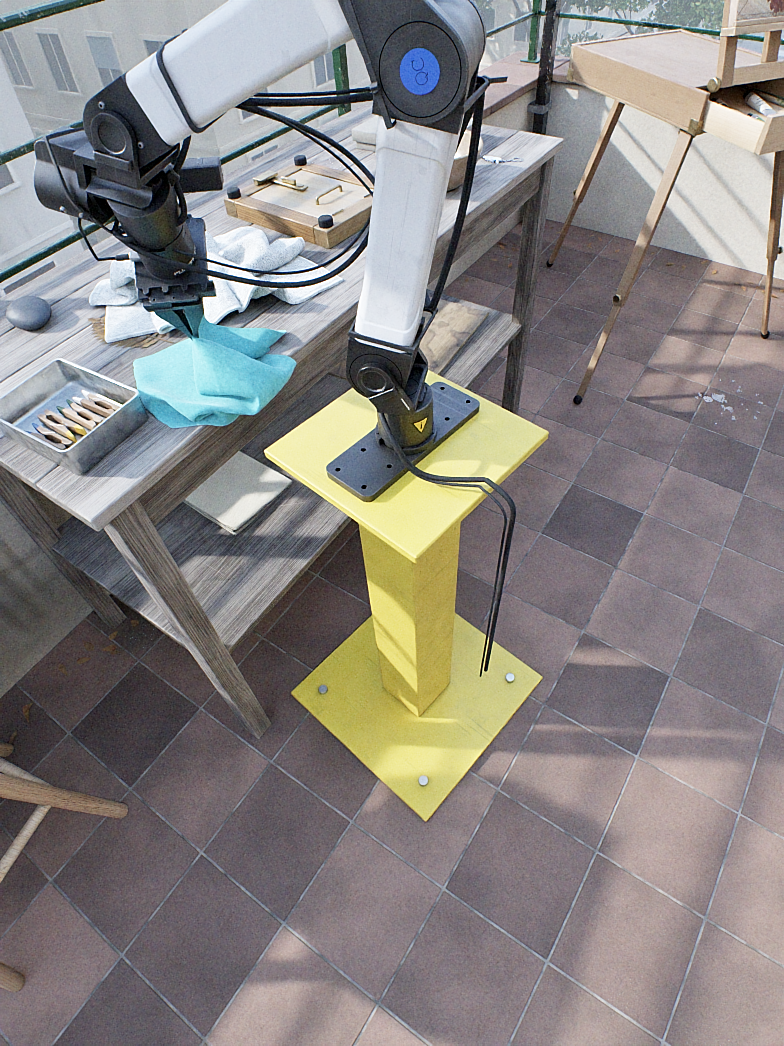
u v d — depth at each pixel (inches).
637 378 72.52
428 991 36.29
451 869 40.62
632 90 55.03
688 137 52.38
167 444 26.33
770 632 50.46
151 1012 36.10
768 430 65.86
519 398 67.67
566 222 81.85
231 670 38.86
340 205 38.29
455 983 36.48
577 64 60.06
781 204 61.96
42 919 39.57
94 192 19.68
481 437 27.01
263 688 49.74
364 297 20.77
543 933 37.93
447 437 27.01
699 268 88.10
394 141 16.26
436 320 59.72
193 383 28.90
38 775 45.88
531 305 58.01
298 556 42.65
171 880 40.92
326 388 54.35
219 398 27.91
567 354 76.06
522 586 54.73
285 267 35.31
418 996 36.15
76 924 39.34
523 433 27.04
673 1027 34.33
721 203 83.49
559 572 55.47
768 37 47.56
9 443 26.98
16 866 41.75
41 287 36.03
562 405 69.97
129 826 43.29
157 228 20.69
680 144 53.04
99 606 51.12
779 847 40.13
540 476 63.11
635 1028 34.45
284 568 42.06
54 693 50.24
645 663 49.44
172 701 49.37
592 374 67.46
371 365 22.33
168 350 30.79
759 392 69.90
